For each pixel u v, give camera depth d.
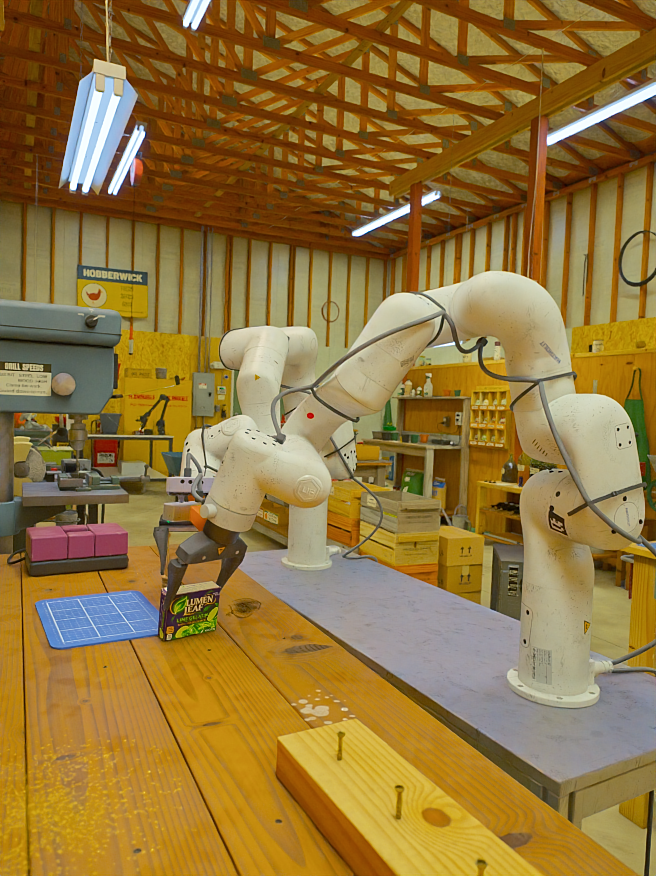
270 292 11.675
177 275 11.001
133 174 7.870
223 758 0.632
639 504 0.800
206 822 0.534
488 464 6.768
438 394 7.586
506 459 6.521
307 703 0.756
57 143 10.113
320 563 1.558
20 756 0.622
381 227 11.019
